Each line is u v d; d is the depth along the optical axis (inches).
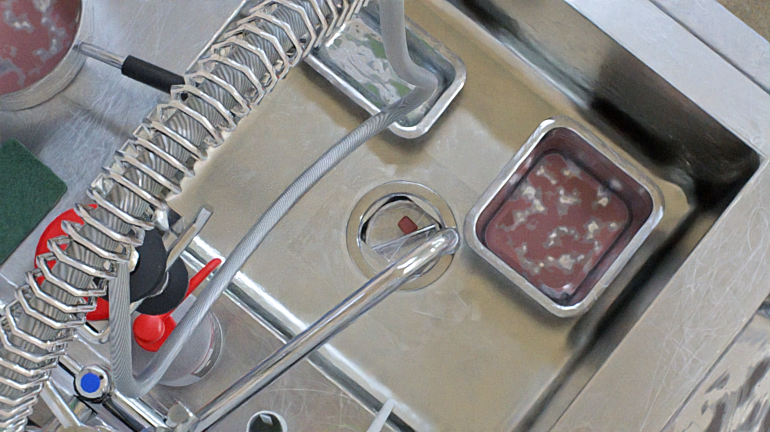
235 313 72.84
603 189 85.05
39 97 72.55
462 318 84.60
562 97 85.52
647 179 81.27
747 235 73.14
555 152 85.08
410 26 83.37
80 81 73.79
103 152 73.50
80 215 27.11
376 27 85.84
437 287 84.77
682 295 72.90
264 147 85.38
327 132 85.47
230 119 27.31
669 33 73.97
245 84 27.63
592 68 80.07
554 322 84.54
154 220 27.37
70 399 61.80
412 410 84.10
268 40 27.65
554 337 84.46
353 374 84.23
